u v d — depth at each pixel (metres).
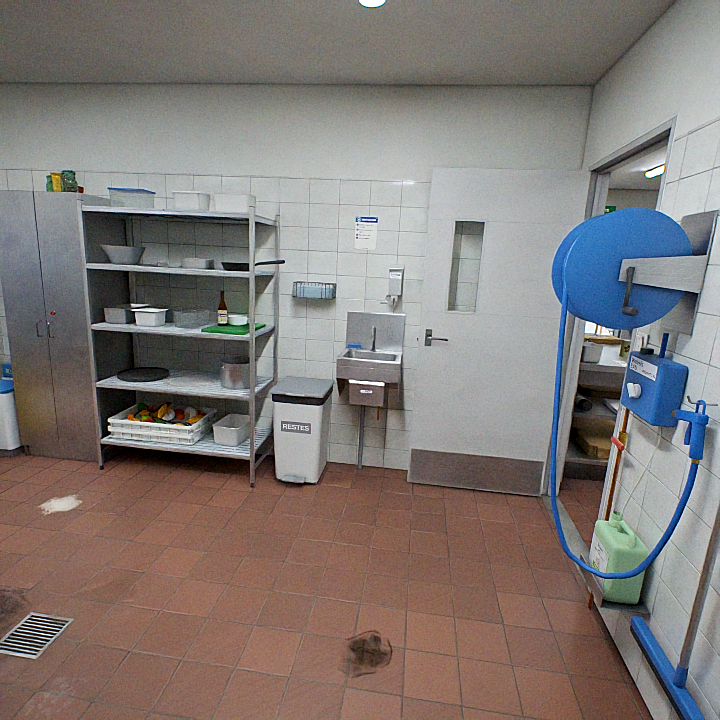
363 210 3.001
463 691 1.638
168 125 3.054
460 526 2.672
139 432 3.072
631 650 1.749
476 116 2.792
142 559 2.244
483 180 2.680
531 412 2.937
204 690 1.591
